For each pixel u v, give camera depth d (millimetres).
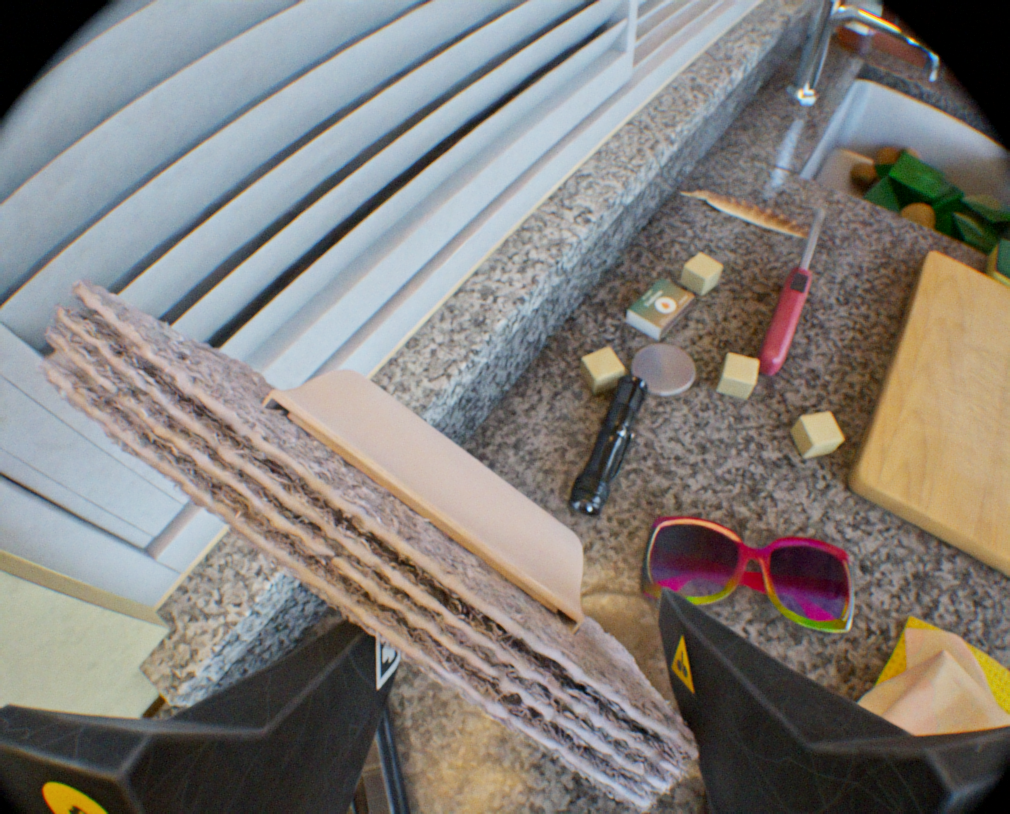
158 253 248
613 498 418
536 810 321
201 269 251
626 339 493
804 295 466
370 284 338
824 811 58
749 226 554
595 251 483
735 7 586
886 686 324
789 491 407
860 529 386
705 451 430
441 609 92
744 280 516
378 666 104
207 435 89
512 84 374
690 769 323
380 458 119
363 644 97
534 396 472
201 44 194
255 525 93
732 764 82
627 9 415
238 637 301
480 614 93
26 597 205
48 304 192
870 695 323
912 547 374
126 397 88
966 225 644
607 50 454
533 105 407
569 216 434
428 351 378
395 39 259
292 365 317
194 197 227
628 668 120
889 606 356
